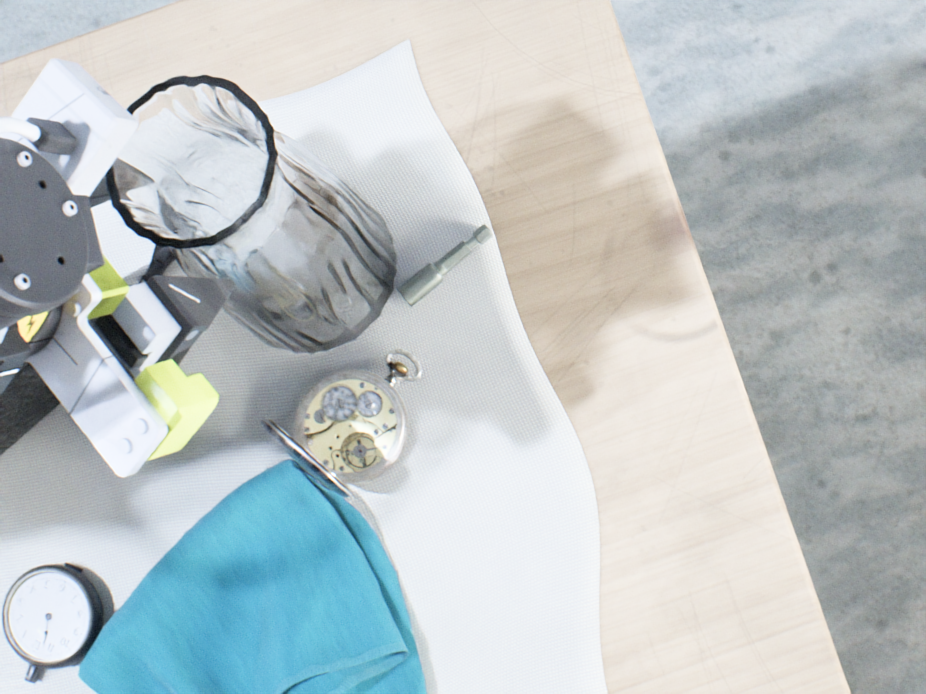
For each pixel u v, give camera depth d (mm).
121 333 768
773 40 1886
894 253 1819
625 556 938
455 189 996
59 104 721
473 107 1008
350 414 960
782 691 914
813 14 1890
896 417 1778
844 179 1843
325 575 935
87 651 939
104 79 1031
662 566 936
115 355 765
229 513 947
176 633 931
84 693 942
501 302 978
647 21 1903
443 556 946
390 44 1021
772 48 1884
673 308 970
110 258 1003
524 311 976
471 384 968
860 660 1721
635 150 993
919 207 1829
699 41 1893
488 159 999
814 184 1844
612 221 985
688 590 931
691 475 946
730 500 941
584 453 954
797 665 917
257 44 1028
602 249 981
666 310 970
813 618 922
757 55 1884
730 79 1880
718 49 1889
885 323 1802
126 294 760
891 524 1752
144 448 735
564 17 1016
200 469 968
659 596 932
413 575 944
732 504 941
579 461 952
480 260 984
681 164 1862
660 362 963
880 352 1795
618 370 964
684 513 942
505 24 1018
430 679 930
